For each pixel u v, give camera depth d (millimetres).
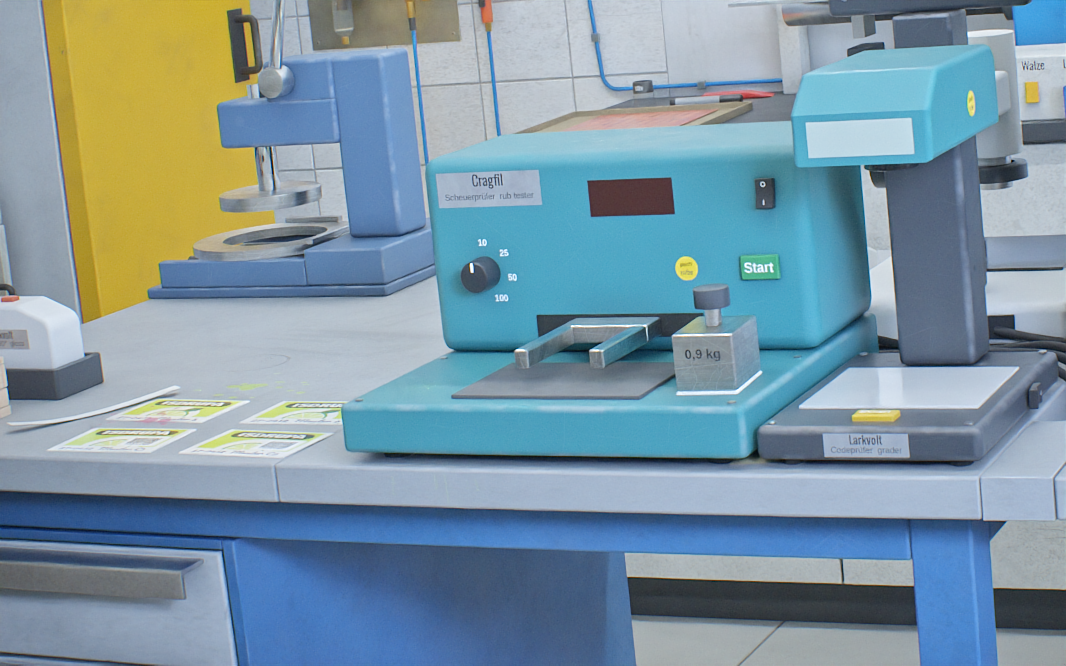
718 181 1775
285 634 1921
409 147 2498
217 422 1930
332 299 2439
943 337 1740
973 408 1612
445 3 4656
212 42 4509
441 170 1867
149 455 1837
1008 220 3683
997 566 3778
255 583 1885
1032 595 3813
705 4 4444
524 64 4612
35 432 1953
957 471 1571
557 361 1824
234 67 4570
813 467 1619
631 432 1655
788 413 1652
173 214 4371
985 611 1639
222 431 1896
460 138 4693
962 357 1736
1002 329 1887
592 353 1714
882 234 3768
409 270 2467
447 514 1776
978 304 1744
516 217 1847
